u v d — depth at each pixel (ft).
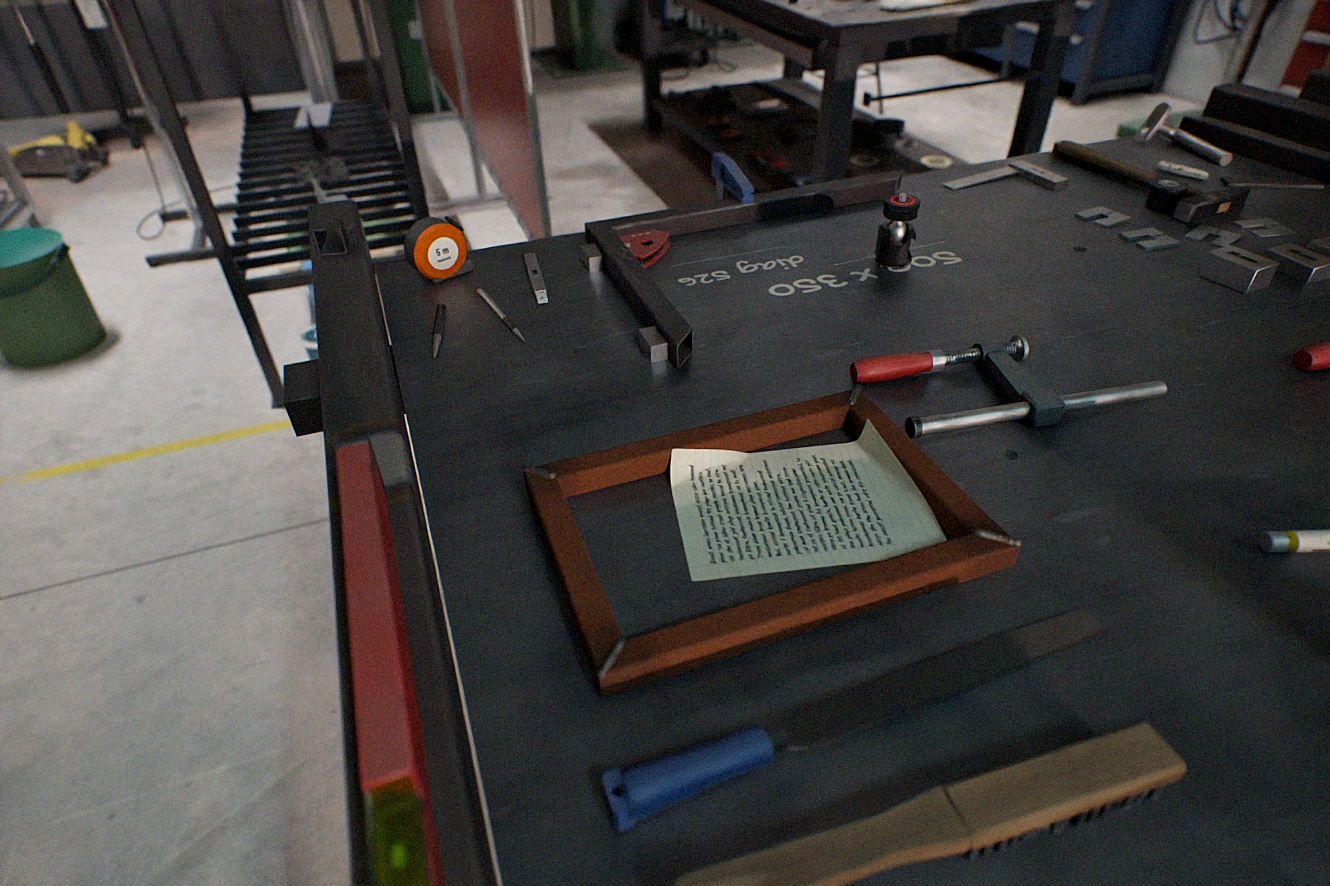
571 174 12.775
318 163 9.223
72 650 5.647
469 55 9.726
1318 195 3.851
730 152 11.395
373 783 1.187
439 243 3.299
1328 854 1.500
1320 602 1.954
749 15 11.463
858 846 1.391
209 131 14.844
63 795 4.818
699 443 2.363
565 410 2.647
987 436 2.484
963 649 1.831
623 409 2.643
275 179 8.936
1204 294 3.144
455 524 2.233
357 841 1.293
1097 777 1.480
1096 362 2.792
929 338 2.945
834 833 1.409
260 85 16.497
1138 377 2.714
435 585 1.893
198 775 4.886
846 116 8.563
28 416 7.871
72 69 15.370
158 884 4.402
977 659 1.809
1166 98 14.962
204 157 13.727
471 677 1.836
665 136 14.134
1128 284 3.225
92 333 8.791
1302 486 2.275
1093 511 2.214
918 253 3.499
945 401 2.634
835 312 3.114
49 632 5.778
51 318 8.374
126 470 7.185
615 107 15.565
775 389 2.713
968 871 1.483
